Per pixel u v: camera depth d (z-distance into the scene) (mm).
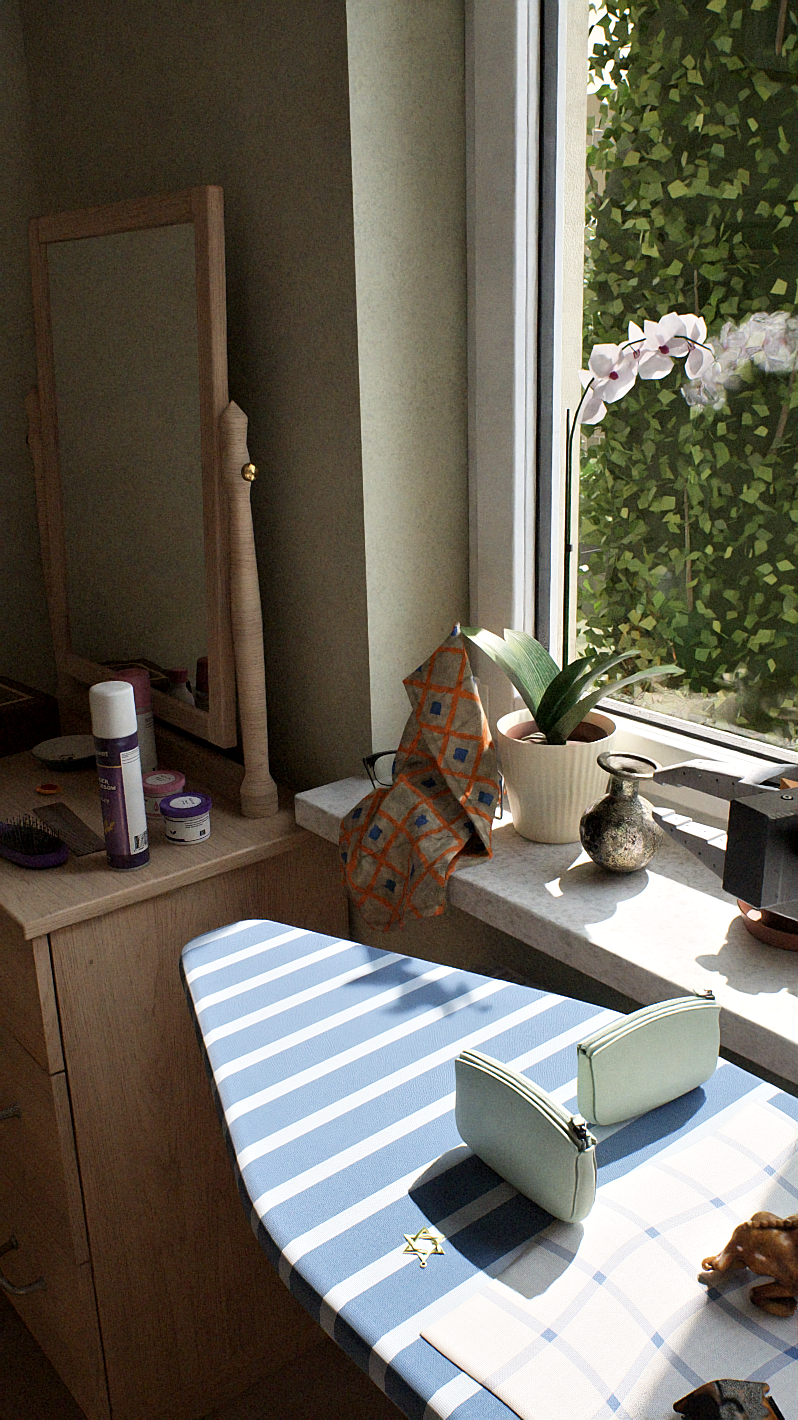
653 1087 805
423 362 1395
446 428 1440
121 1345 1502
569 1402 603
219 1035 922
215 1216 1551
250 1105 839
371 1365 643
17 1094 1468
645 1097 804
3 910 1310
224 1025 935
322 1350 1720
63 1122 1375
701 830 624
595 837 1204
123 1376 1516
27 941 1307
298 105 1322
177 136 1521
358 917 1592
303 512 1486
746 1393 595
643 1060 794
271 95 1355
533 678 1301
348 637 1469
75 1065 1365
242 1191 770
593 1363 626
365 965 1015
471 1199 744
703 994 824
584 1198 699
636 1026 791
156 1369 1548
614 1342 638
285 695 1613
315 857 1518
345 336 1346
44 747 1740
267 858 1470
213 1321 1592
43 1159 1442
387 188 1310
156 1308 1524
